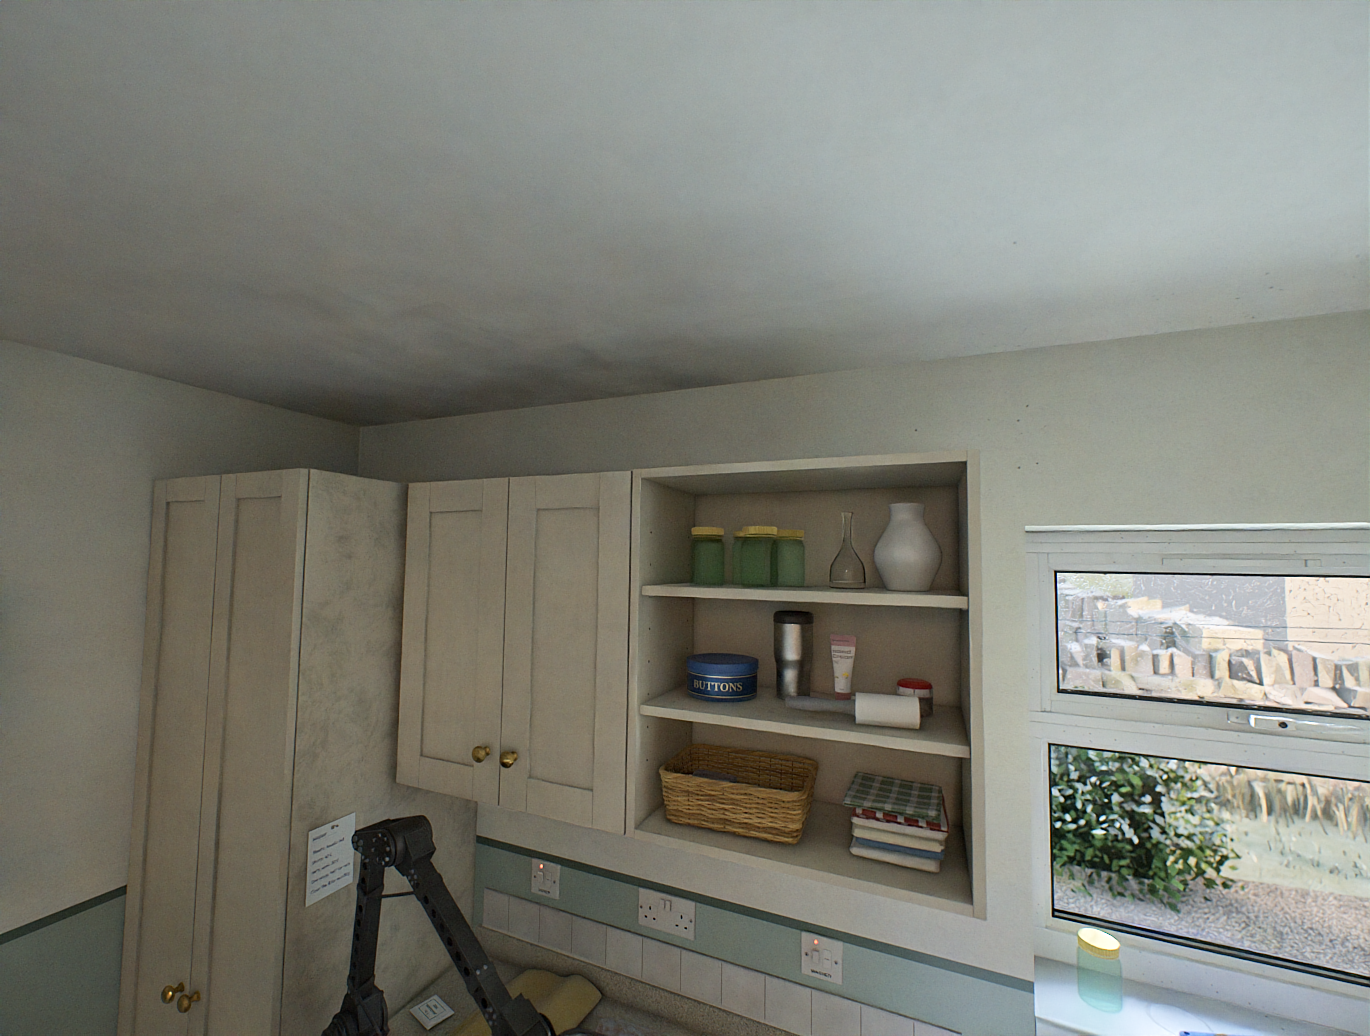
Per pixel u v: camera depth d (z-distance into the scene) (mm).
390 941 1364
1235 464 1008
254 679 1212
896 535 1055
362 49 497
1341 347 962
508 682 1231
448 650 1314
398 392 1514
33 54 507
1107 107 546
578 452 1564
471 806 1608
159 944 1293
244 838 1195
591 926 1456
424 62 509
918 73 512
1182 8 449
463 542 1315
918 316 1007
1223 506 1011
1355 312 957
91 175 667
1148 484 1056
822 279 882
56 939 1245
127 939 1331
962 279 875
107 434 1330
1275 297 917
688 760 1272
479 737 1253
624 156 622
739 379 1364
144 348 1222
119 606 1347
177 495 1356
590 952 1453
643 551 1139
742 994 1293
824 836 1074
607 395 1511
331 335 1134
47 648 1236
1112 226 735
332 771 1236
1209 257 803
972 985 1121
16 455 1197
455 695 1298
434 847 1066
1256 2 443
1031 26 466
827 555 1261
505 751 1192
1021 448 1141
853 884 930
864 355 1196
